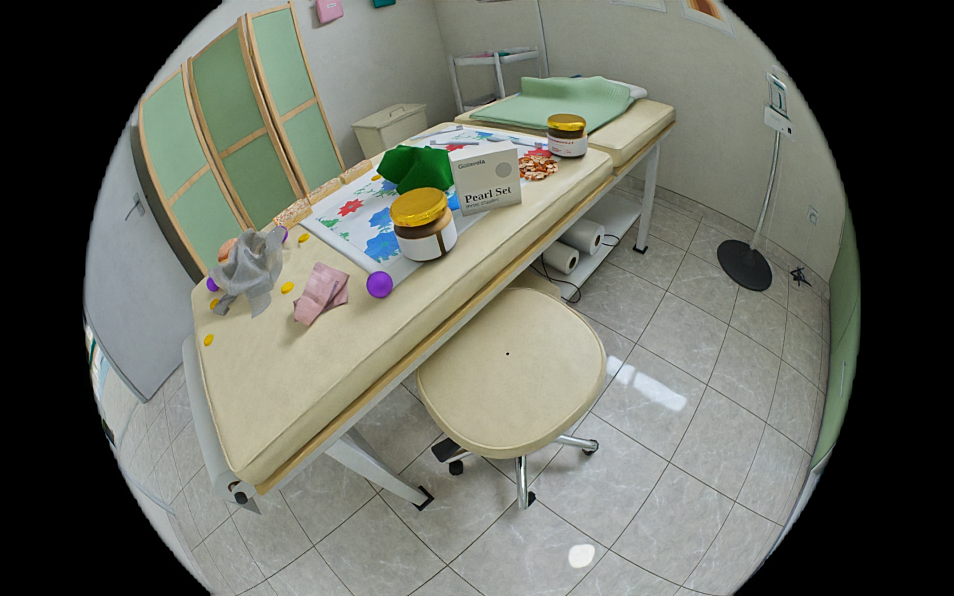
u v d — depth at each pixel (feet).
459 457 2.987
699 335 3.648
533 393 1.870
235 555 2.385
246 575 2.181
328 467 3.349
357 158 6.892
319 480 3.239
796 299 3.495
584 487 2.818
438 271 1.800
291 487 3.181
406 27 5.787
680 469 2.652
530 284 3.268
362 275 1.892
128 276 3.332
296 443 1.359
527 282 3.292
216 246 4.706
